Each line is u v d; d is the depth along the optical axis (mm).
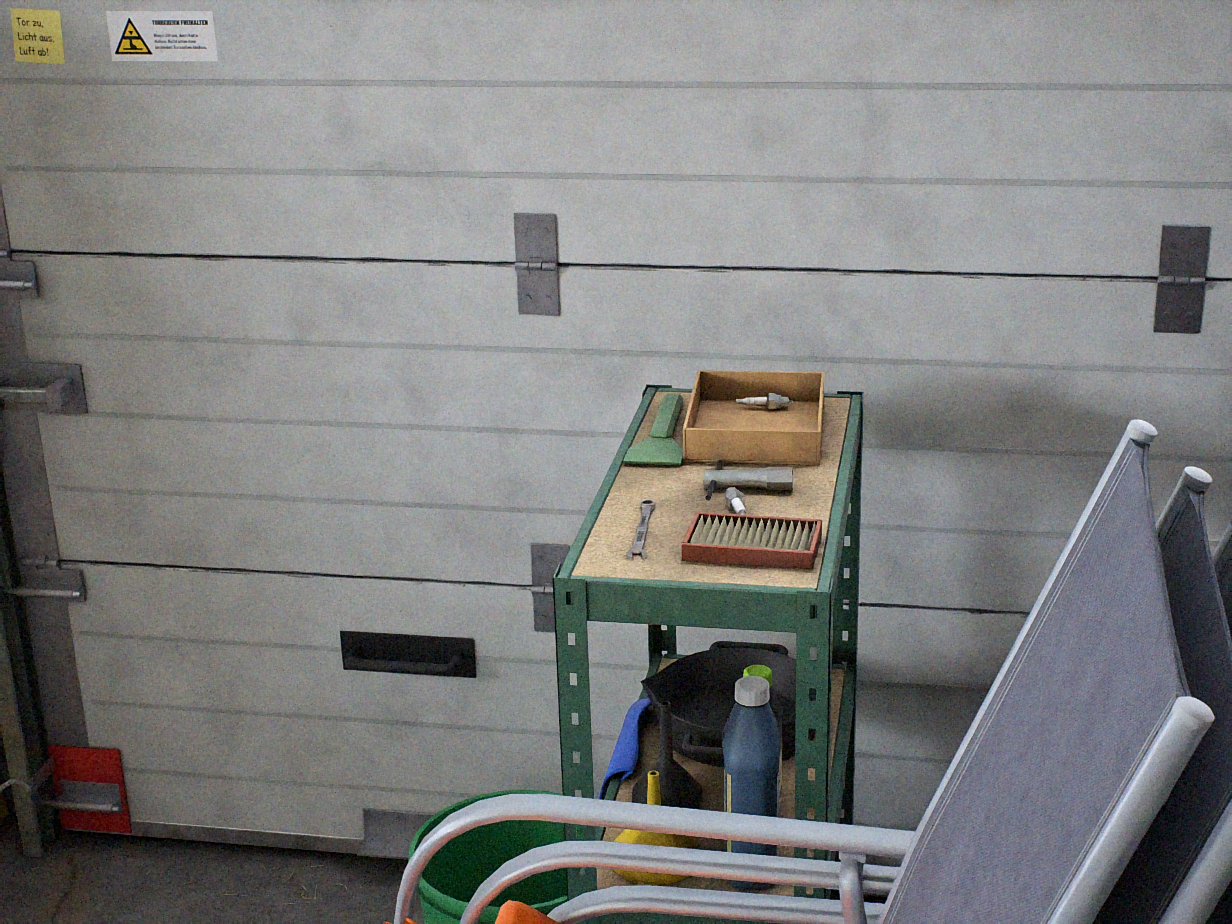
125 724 3063
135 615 2977
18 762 3055
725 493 2156
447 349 2699
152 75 2620
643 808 1702
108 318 2780
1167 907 1076
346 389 2754
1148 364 2520
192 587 2937
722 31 2452
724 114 2494
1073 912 1062
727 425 2385
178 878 3063
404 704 2949
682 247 2576
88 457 2880
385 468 2793
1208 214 2429
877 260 2533
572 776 2070
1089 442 2578
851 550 2580
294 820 3076
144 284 2748
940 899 1428
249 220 2678
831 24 2423
